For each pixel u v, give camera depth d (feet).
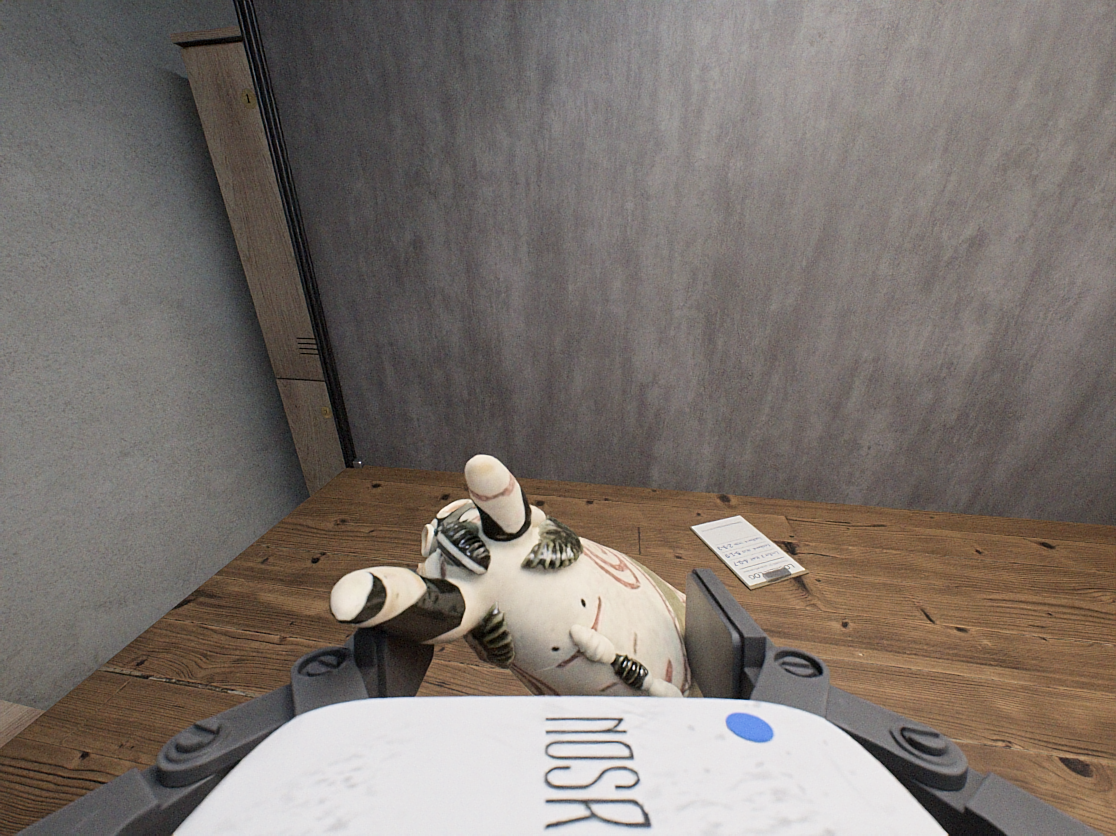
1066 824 0.217
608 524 2.550
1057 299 2.100
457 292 2.578
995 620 1.899
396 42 2.115
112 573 3.558
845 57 1.869
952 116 1.890
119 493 3.565
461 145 2.253
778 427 2.593
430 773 0.187
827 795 0.179
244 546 4.778
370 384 2.940
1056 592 2.044
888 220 2.082
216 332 4.282
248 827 0.166
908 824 0.169
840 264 2.191
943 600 2.005
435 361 2.789
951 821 0.232
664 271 2.341
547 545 0.411
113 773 1.380
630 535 2.455
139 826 0.223
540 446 2.920
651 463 2.834
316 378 4.431
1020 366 2.246
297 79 2.253
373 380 2.924
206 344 4.191
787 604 1.990
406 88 2.188
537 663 0.409
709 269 2.300
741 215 2.174
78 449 3.279
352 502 2.781
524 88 2.106
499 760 0.193
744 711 0.231
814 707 0.263
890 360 2.337
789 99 1.957
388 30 2.100
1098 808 1.278
